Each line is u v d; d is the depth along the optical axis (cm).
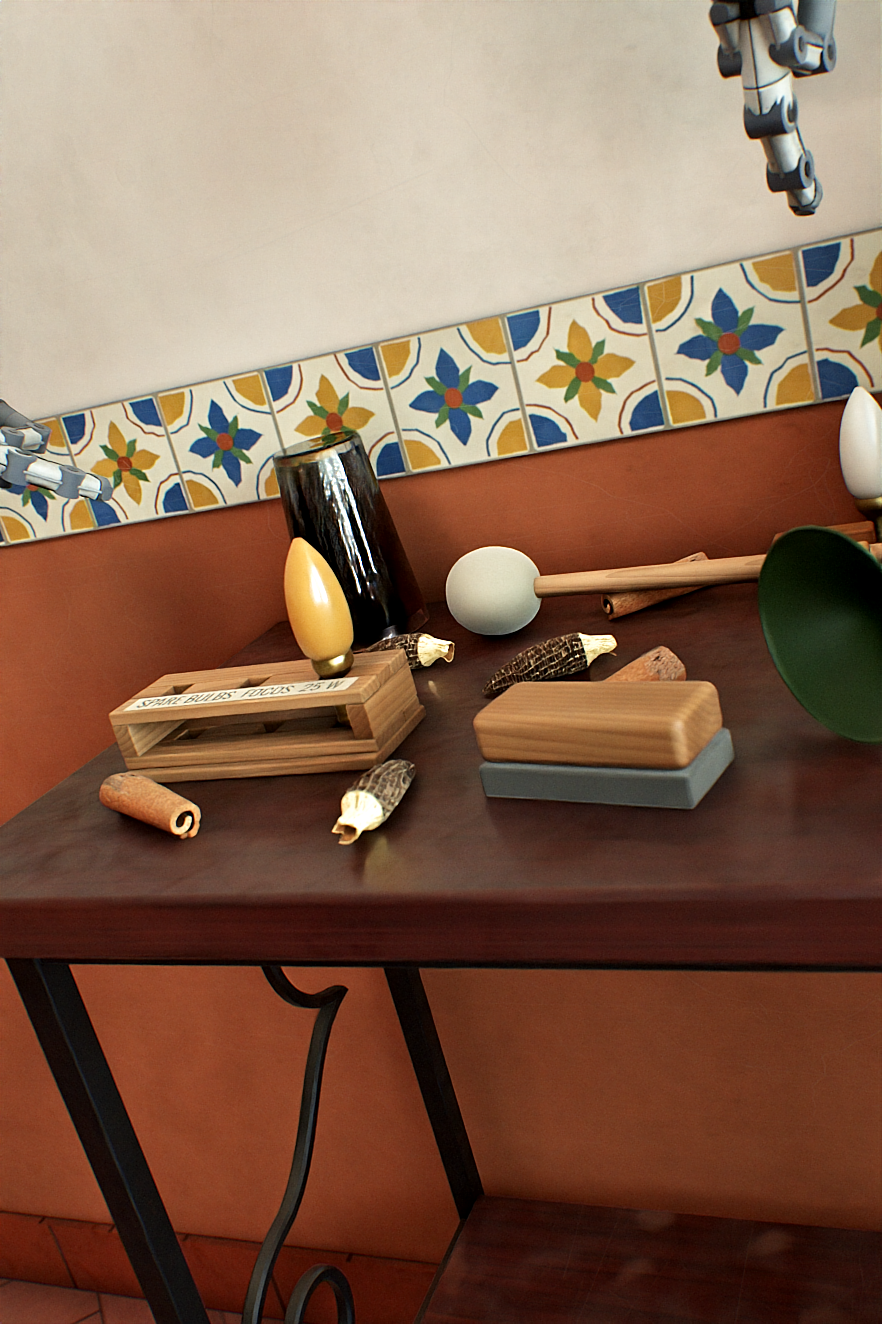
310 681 67.9
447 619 89.2
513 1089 111.7
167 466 99.1
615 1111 108.4
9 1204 147.2
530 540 90.7
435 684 76.2
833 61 59.6
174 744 72.4
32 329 99.2
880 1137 99.6
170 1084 128.4
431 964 56.8
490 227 83.1
